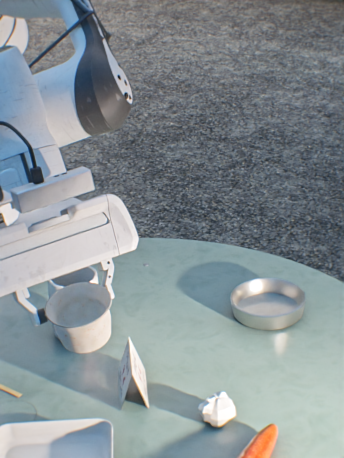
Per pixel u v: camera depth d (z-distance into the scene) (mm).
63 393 1599
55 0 1504
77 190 1313
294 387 1590
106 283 1402
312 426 1514
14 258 1360
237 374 1622
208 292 1818
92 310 1416
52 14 1550
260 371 1626
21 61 1377
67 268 1379
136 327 1738
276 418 1532
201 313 1765
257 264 1889
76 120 1426
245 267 1882
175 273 1874
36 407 1573
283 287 1787
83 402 1579
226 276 1859
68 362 1664
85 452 1479
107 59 1431
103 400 1581
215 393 1534
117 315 1769
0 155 1355
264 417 1535
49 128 1432
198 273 1871
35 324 1374
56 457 1472
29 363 1665
